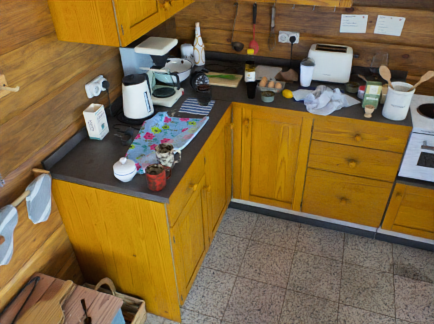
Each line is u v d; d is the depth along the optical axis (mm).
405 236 2411
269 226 2614
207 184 1998
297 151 2234
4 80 1367
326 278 2261
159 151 1658
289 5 2363
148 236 1687
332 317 2057
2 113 1408
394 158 2050
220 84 2336
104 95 2011
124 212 1643
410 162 2037
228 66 2583
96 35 1533
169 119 2013
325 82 2341
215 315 2079
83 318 1530
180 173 1636
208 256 2411
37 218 1549
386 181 2151
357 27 2300
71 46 1700
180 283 1847
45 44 1551
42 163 1640
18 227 1581
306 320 2046
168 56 2032
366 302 2127
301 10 2353
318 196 2365
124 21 1495
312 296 2164
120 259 1872
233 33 2578
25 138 1536
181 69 2472
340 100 2106
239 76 2419
